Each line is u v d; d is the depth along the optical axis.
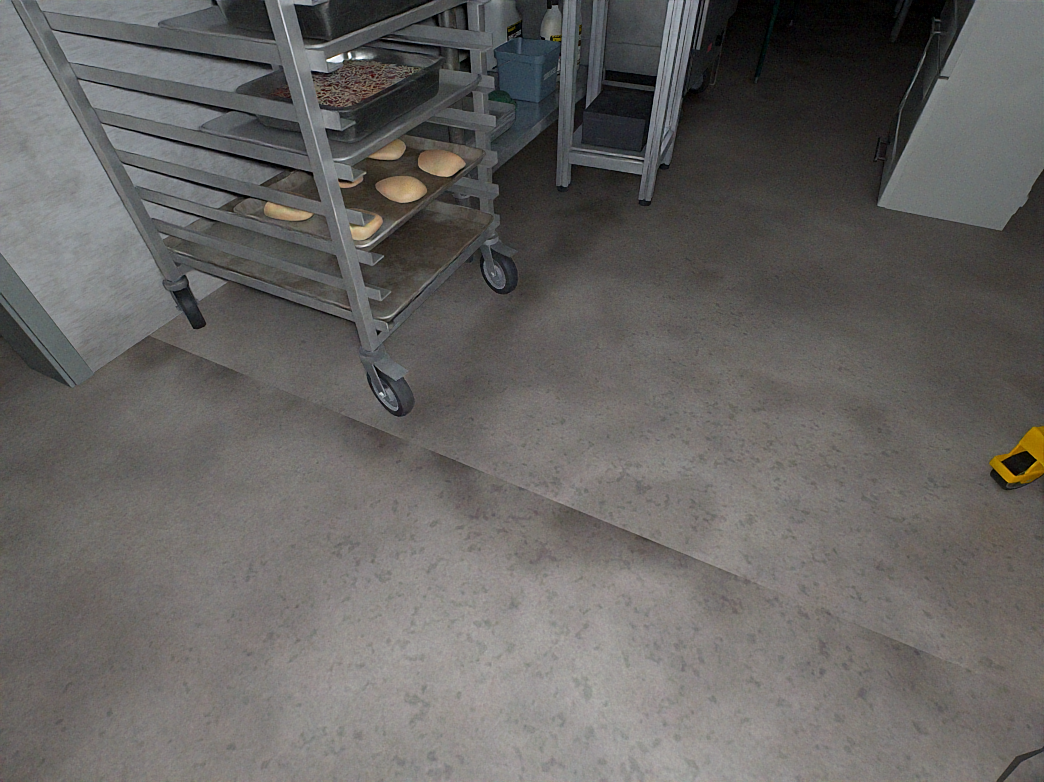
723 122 2.342
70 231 1.184
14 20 1.000
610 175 2.010
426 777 0.749
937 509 1.025
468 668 0.845
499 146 1.589
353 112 0.907
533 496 1.058
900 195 1.766
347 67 1.104
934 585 0.924
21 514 1.049
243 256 1.140
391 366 1.113
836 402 1.215
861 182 1.940
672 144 1.963
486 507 1.043
